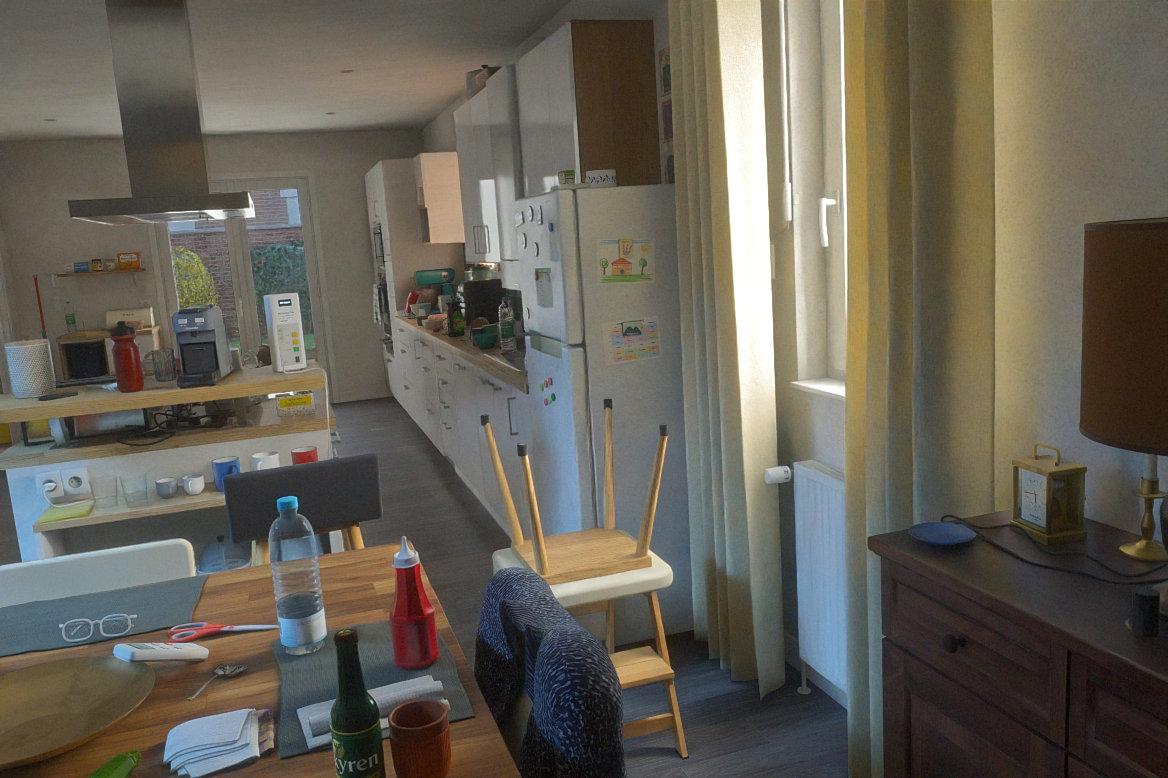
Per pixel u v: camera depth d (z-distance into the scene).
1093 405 1.324
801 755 2.511
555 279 2.981
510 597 1.642
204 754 1.269
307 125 7.993
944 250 1.834
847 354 2.098
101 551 2.124
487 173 4.899
